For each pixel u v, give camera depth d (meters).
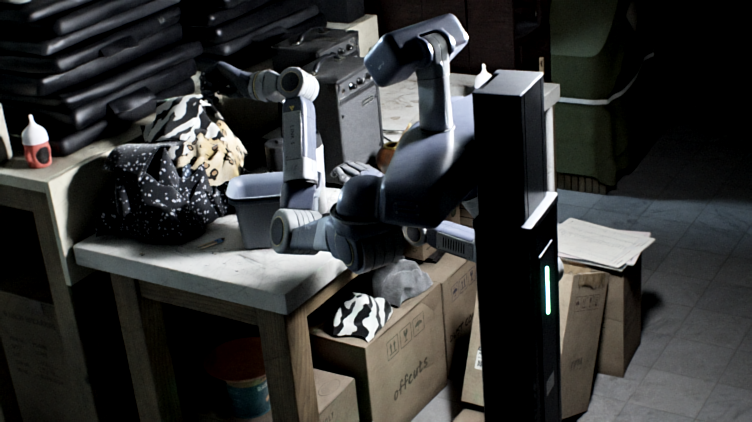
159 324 2.873
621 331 3.426
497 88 2.051
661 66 6.090
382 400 3.219
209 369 2.958
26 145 2.742
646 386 3.439
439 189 1.942
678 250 4.203
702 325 3.722
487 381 2.270
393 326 3.209
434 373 3.457
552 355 2.298
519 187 2.079
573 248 3.453
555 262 2.255
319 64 2.883
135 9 2.968
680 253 4.181
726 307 3.811
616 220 4.471
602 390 3.440
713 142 5.093
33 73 2.770
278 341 2.589
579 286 3.139
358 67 2.900
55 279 2.882
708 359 3.541
